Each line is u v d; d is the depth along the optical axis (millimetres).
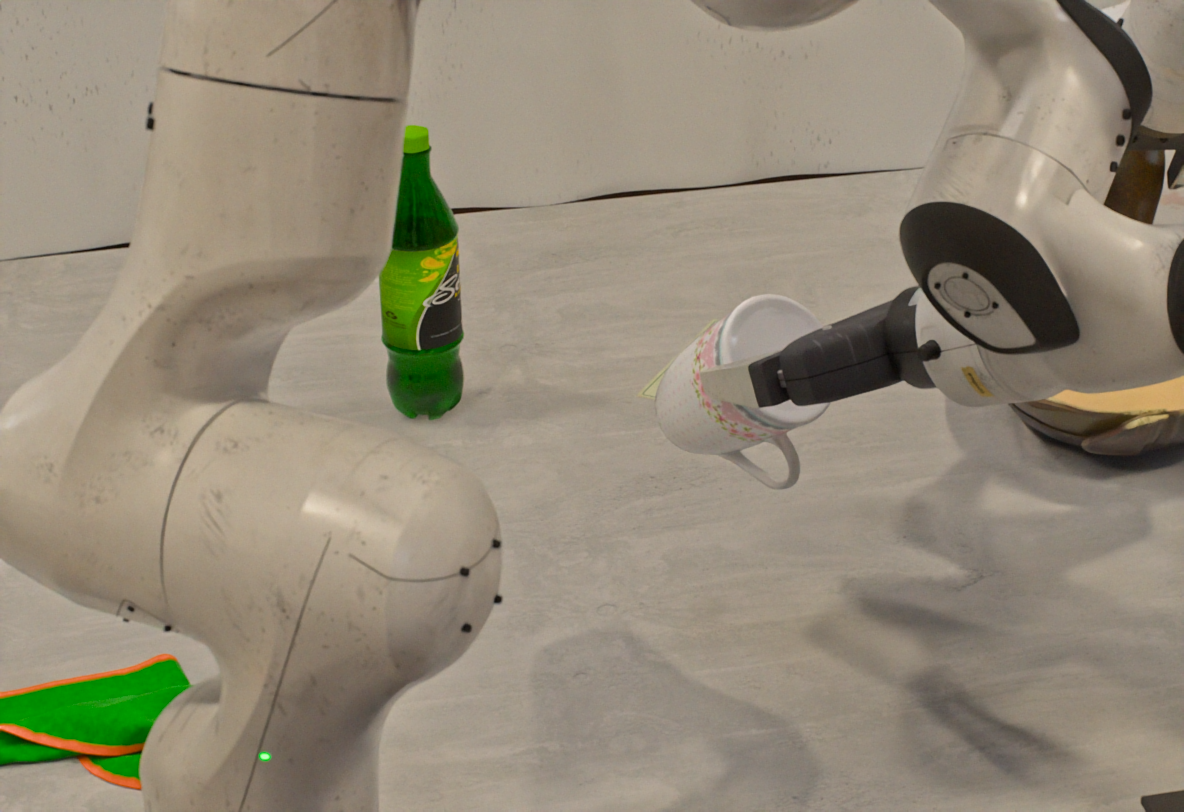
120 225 2365
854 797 1613
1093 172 1397
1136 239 1383
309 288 1124
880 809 1602
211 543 1122
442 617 1111
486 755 1661
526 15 2347
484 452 2012
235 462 1130
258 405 1165
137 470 1140
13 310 2254
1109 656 1744
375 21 1112
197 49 1106
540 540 1894
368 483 1111
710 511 1925
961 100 1425
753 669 1741
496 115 2387
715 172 2453
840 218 2386
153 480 1138
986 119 1397
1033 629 1775
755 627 1786
